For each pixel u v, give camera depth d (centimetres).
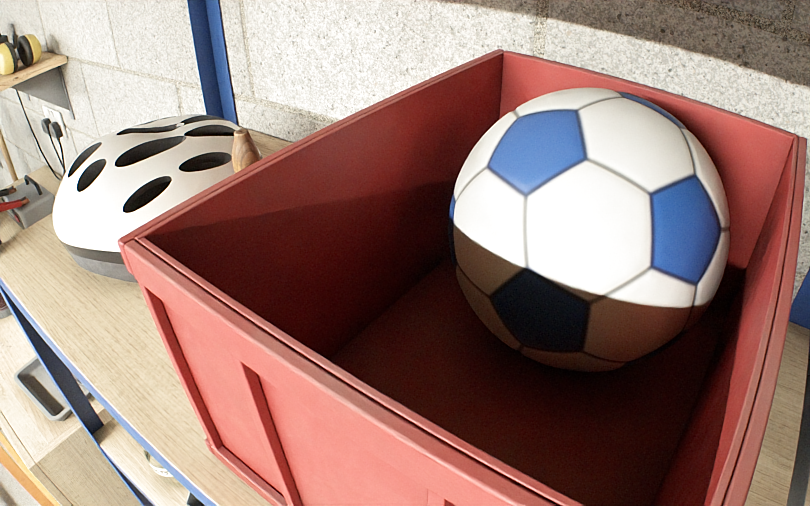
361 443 19.5
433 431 17.6
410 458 17.7
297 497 31.7
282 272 36.8
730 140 41.1
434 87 43.3
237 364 23.6
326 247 39.8
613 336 33.4
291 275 37.7
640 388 42.6
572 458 37.7
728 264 46.7
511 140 35.4
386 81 64.6
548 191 32.3
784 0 35.6
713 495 15.1
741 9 38.3
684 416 40.0
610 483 35.8
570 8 47.4
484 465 16.7
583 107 34.4
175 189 51.9
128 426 41.3
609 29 46.4
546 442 38.9
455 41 56.4
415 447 17.2
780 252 25.2
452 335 47.9
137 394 42.7
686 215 31.1
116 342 47.5
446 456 16.8
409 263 50.7
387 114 39.7
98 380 43.7
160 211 51.3
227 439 35.6
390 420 18.0
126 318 50.1
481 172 36.6
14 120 169.8
